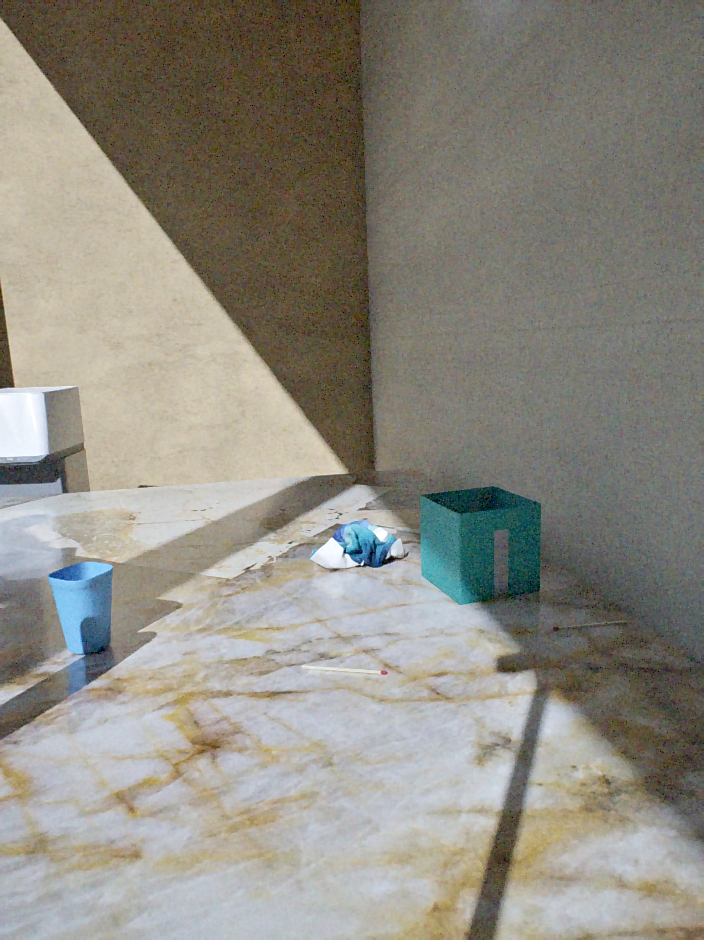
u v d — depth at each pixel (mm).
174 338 2628
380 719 651
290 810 530
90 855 491
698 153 776
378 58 2288
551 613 882
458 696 687
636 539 951
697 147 777
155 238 2553
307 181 2610
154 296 2588
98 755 611
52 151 2443
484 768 572
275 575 1067
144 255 2557
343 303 2715
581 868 462
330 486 1711
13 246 2475
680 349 829
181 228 2562
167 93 2474
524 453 1311
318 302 2698
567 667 739
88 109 2439
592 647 783
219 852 489
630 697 674
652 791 536
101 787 567
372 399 2797
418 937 414
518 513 926
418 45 1824
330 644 816
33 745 631
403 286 2158
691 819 505
